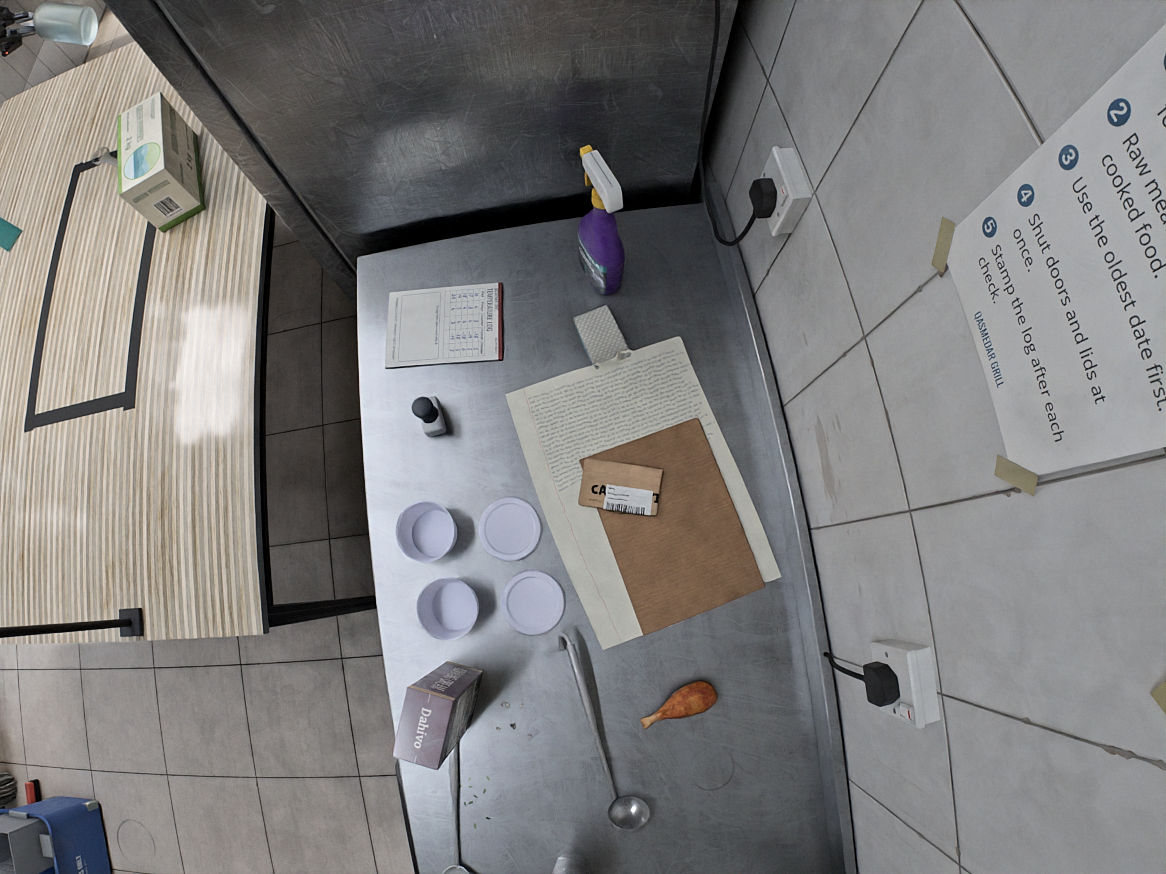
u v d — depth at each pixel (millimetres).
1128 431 257
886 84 426
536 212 996
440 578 802
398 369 933
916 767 535
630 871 744
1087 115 240
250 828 1532
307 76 603
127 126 1043
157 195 1055
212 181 1187
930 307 446
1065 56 245
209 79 575
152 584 975
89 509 1014
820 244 631
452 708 628
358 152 760
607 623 830
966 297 388
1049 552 338
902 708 509
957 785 456
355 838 1526
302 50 564
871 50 432
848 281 583
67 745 1591
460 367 929
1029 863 347
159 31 481
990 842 400
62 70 2238
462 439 902
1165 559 242
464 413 912
